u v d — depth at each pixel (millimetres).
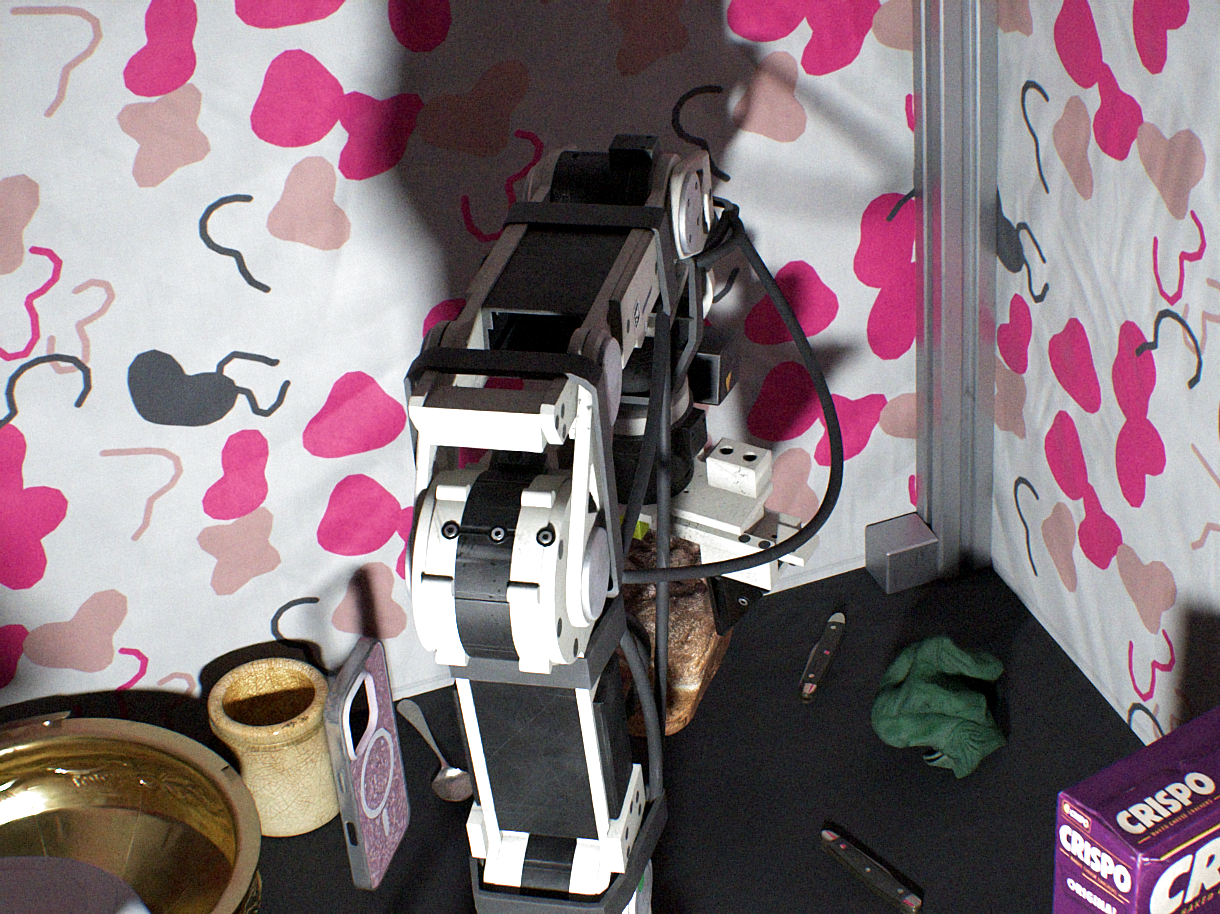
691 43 1471
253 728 1497
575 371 1068
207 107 1382
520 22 1424
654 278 1200
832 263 1591
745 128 1515
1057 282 1511
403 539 1583
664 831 1524
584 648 1131
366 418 1526
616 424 1329
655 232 1195
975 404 1643
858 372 1644
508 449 1059
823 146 1542
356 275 1472
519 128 1460
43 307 1409
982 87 1513
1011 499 1662
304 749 1509
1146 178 1369
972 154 1544
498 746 1187
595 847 1227
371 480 1551
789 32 1491
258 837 1407
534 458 1117
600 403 1077
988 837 1497
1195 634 1453
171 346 1452
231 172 1408
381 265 1475
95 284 1413
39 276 1398
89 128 1362
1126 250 1415
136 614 1540
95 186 1382
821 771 1560
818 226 1572
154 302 1433
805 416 1647
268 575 1560
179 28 1351
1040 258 1525
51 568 1500
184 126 1383
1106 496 1522
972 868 1476
